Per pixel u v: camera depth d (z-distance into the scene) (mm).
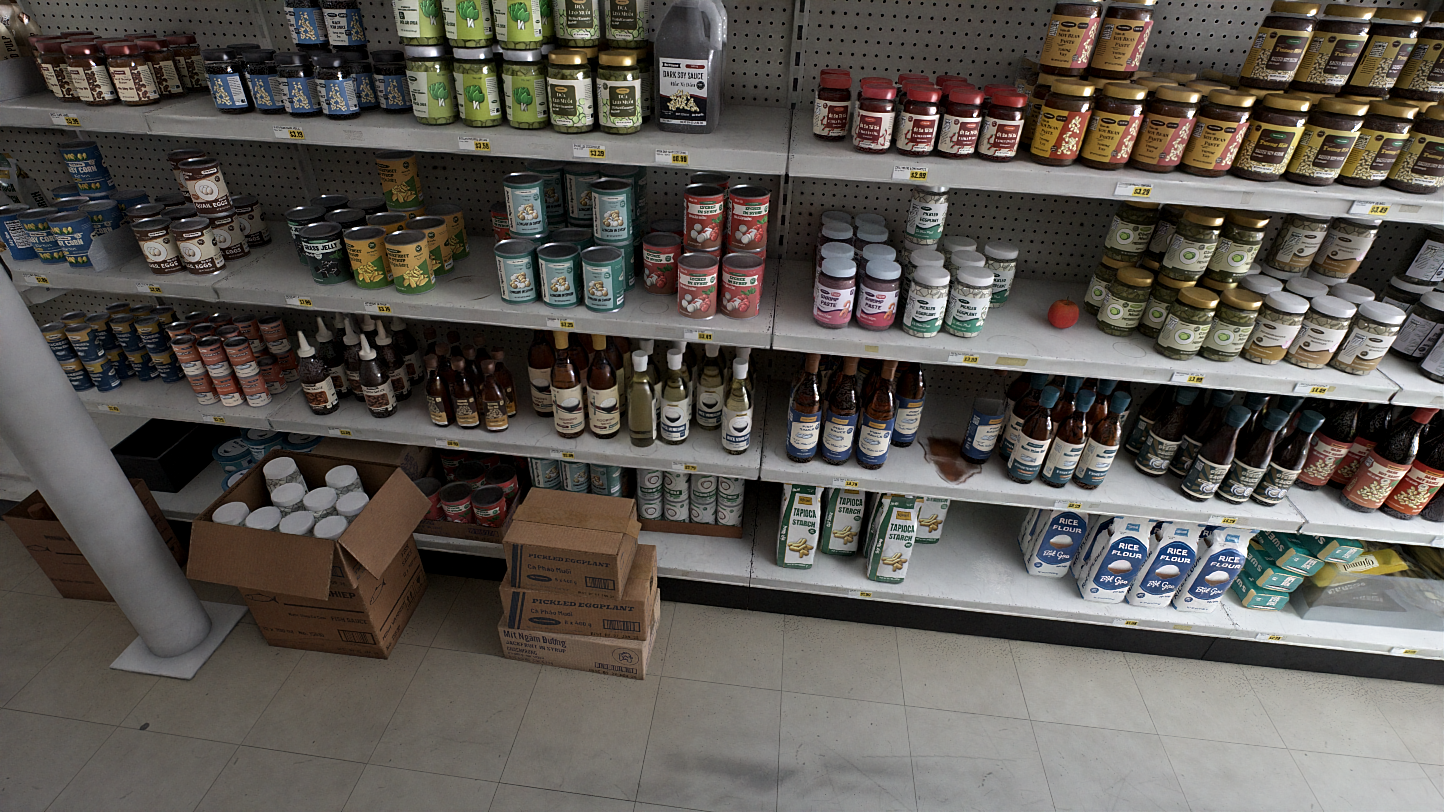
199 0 1521
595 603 1574
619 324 1407
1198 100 1103
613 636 1636
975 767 1544
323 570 1435
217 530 1461
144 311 1724
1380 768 1567
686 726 1601
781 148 1201
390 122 1260
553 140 1206
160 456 1846
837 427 1519
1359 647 1670
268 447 1921
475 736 1561
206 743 1519
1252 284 1355
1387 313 1256
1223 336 1314
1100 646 1808
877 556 1701
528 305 1435
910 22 1397
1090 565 1699
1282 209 1134
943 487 1543
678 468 1602
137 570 1531
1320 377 1309
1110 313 1399
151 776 1454
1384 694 1730
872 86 1145
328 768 1486
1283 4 1089
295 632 1685
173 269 1494
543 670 1709
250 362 1635
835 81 1195
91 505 1414
